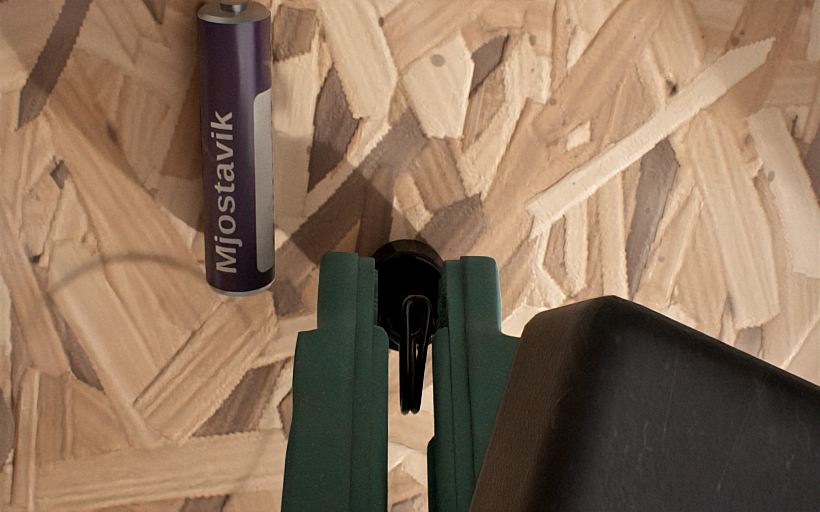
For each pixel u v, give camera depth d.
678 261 0.287
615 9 0.270
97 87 0.273
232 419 0.297
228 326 0.290
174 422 0.297
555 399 0.099
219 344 0.291
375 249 0.285
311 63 0.272
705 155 0.280
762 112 0.277
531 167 0.280
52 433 0.297
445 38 0.271
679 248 0.286
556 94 0.275
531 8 0.269
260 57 0.258
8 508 0.303
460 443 0.221
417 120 0.276
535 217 0.284
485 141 0.278
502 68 0.273
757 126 0.278
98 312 0.288
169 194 0.280
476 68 0.273
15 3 0.267
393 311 0.276
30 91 0.273
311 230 0.283
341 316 0.244
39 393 0.294
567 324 0.103
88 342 0.290
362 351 0.238
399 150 0.278
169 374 0.293
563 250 0.286
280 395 0.295
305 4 0.268
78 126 0.275
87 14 0.268
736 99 0.276
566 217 0.284
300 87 0.274
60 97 0.273
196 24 0.269
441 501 0.213
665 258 0.287
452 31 0.271
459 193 0.282
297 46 0.271
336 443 0.219
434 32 0.271
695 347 0.099
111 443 0.298
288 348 0.292
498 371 0.234
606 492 0.097
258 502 0.304
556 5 0.269
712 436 0.098
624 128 0.278
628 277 0.288
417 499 0.305
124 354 0.292
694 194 0.283
